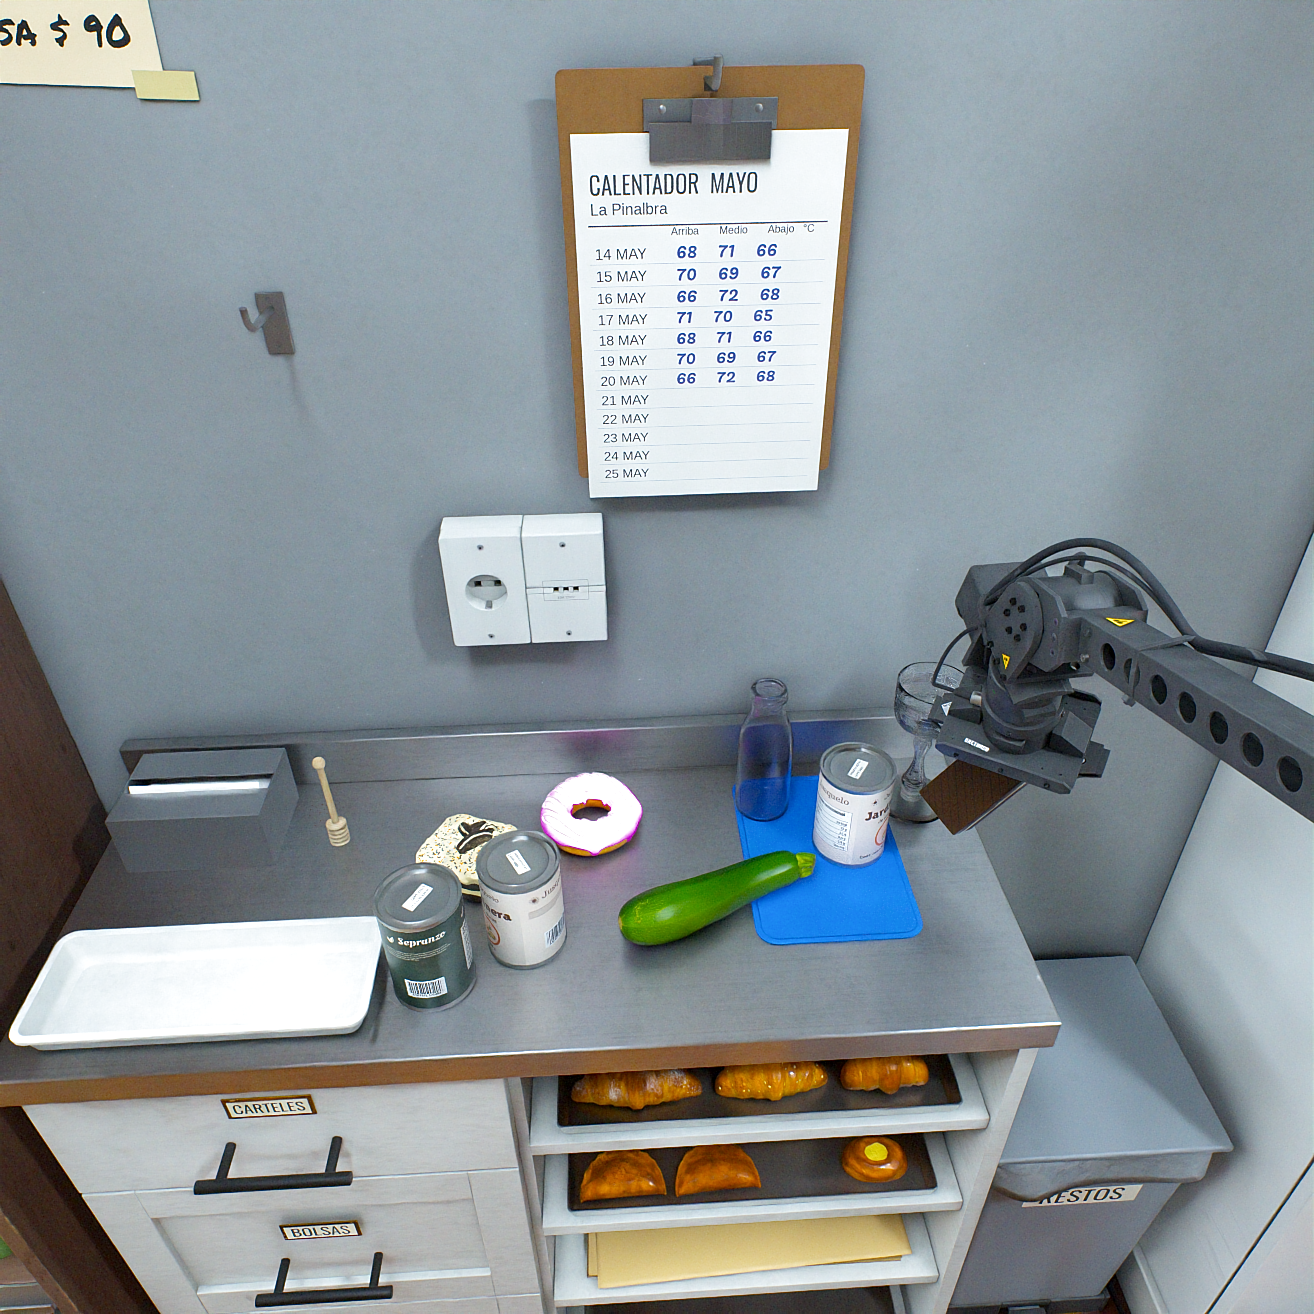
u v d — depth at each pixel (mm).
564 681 1065
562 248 815
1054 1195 1207
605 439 885
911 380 895
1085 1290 1394
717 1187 1070
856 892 964
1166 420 931
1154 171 806
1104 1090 1193
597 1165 1094
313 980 885
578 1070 845
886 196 806
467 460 915
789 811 1056
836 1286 1169
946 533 987
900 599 1029
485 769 1103
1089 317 871
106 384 857
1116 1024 1267
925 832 1032
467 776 1108
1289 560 1028
